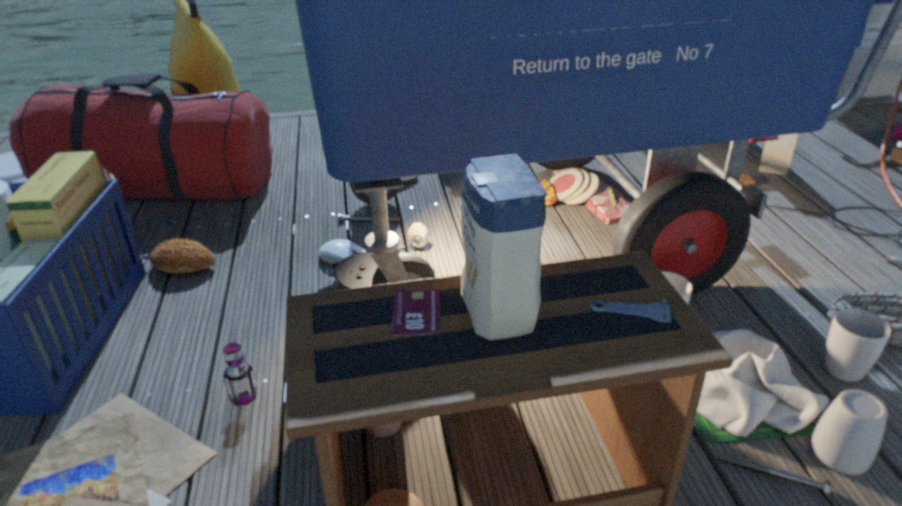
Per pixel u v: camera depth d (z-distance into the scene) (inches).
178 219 63.18
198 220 63.01
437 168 42.26
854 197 65.17
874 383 43.91
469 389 26.38
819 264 55.55
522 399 26.40
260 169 67.70
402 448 39.84
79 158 48.13
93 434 40.85
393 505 35.64
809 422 41.01
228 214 63.90
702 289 50.86
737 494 36.83
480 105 40.43
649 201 46.39
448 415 41.97
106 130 62.29
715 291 52.58
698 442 40.52
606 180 68.90
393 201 65.71
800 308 50.67
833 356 43.69
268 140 70.45
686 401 29.25
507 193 25.53
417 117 39.97
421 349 28.36
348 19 35.85
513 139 42.27
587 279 32.51
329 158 41.13
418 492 37.22
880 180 68.17
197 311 51.25
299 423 25.00
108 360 46.67
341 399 26.01
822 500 36.44
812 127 47.00
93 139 62.46
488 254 26.39
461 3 36.69
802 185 67.41
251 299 52.44
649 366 27.36
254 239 59.99
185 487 37.70
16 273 40.80
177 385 44.53
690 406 29.06
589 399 41.52
